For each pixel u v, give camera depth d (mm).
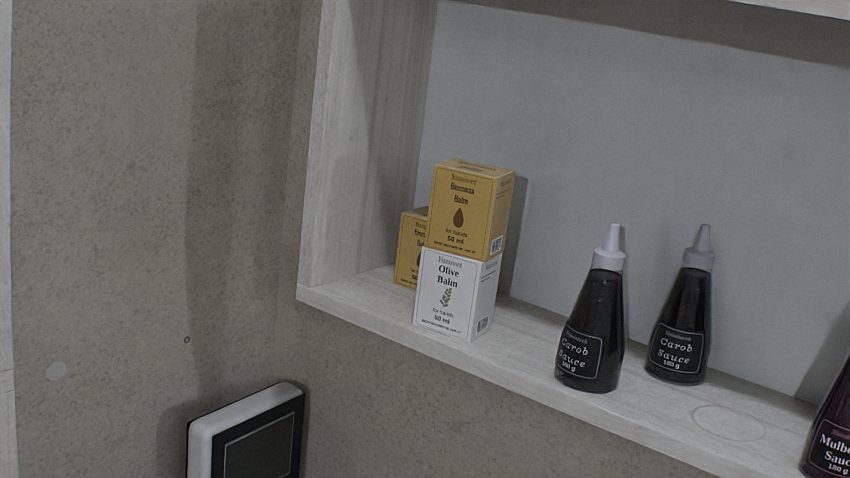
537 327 911
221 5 1015
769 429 749
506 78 947
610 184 895
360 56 908
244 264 1154
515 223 968
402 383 1110
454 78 986
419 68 989
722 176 826
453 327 860
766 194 804
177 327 1091
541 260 956
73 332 971
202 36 1006
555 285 951
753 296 826
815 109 766
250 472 1122
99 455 1042
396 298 942
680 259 863
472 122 981
